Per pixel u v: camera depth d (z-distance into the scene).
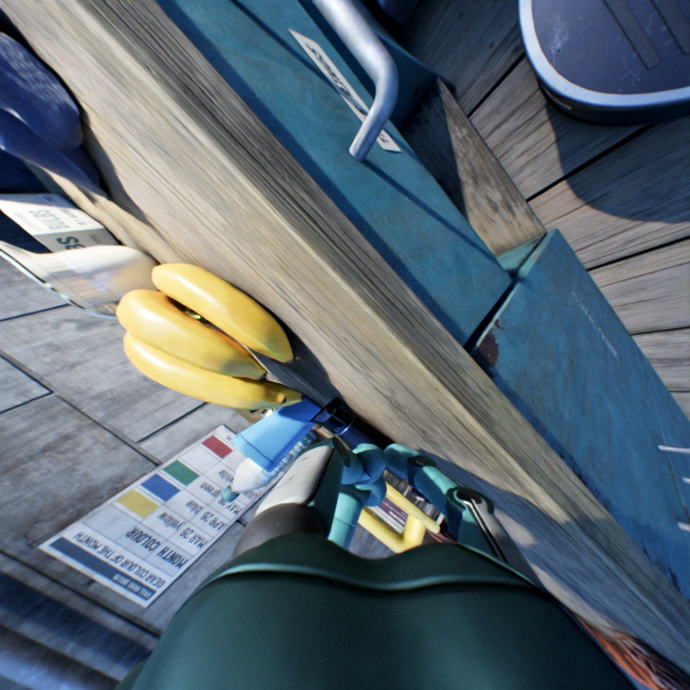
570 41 0.284
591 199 0.504
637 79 0.277
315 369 0.177
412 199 0.164
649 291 0.553
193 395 0.142
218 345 0.127
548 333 0.228
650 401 0.407
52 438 0.422
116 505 0.433
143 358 0.143
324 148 0.126
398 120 0.499
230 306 0.126
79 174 0.143
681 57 0.254
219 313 0.125
